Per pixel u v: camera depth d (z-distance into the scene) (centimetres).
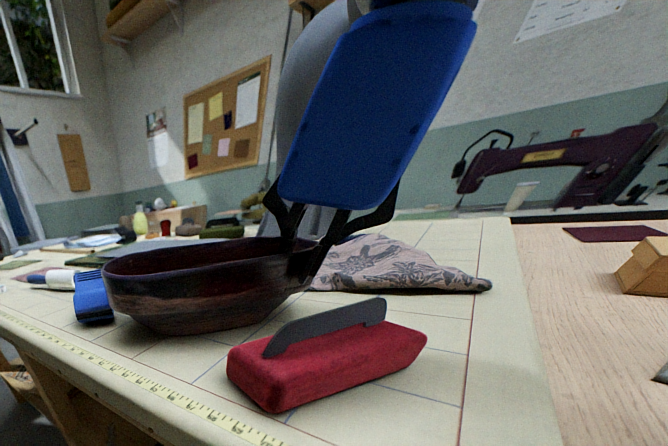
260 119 198.9
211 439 21.0
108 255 83.7
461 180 132.9
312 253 26.5
